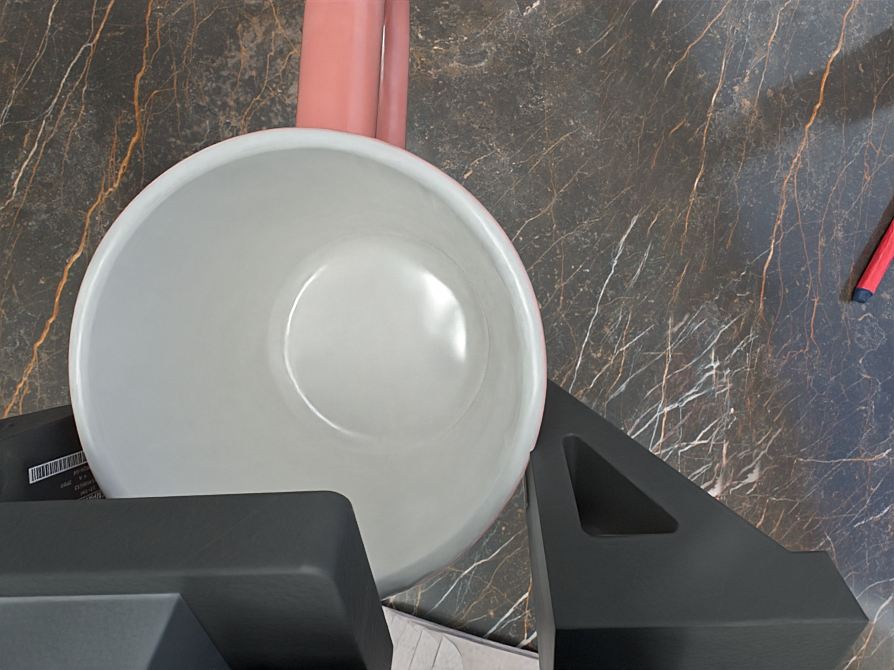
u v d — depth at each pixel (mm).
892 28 296
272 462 120
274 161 84
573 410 86
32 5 246
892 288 296
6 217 245
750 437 287
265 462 118
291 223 118
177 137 254
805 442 291
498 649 262
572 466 85
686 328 283
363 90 89
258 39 258
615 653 60
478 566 271
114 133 250
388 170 82
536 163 273
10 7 245
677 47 282
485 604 271
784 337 289
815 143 291
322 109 87
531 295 78
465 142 269
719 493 285
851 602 56
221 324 121
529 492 85
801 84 290
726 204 285
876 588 296
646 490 71
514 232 272
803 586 58
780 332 289
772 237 288
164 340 101
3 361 245
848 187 293
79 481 87
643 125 280
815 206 291
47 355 248
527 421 78
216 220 97
